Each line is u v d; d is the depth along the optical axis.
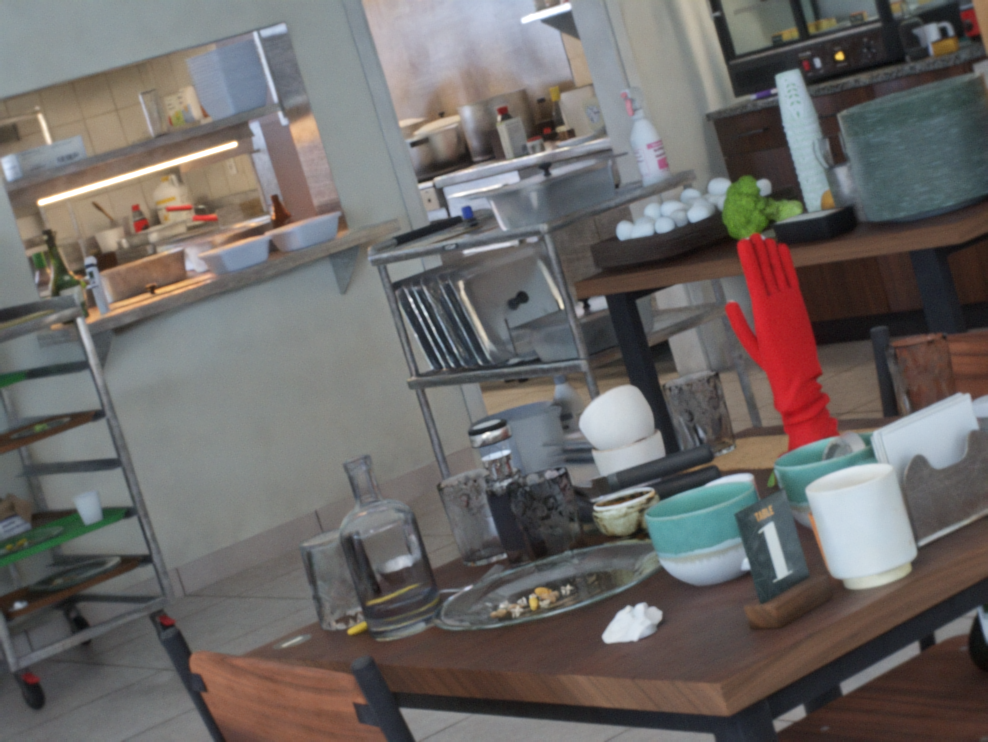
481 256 6.262
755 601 2.133
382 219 7.799
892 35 7.815
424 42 10.768
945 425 2.284
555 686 2.181
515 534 2.648
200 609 7.004
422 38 10.771
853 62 7.964
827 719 2.790
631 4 8.453
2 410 7.002
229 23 7.521
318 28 7.707
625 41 8.408
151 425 7.274
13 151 12.002
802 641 2.051
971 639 2.775
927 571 2.149
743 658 2.046
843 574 2.154
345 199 7.723
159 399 7.295
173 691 6.045
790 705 2.098
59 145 7.422
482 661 2.299
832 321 8.370
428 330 6.203
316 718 2.179
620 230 5.500
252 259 7.345
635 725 2.182
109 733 5.799
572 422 6.411
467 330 6.059
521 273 6.149
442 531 7.095
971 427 2.301
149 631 6.903
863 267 8.067
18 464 7.020
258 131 8.569
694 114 8.585
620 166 8.554
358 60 7.786
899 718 2.718
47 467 6.855
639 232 5.407
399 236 6.333
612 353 5.670
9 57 7.087
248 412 7.469
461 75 10.629
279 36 7.680
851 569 2.146
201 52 12.305
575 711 2.249
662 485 2.687
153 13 7.370
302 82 7.660
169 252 7.748
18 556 6.294
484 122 9.998
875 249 4.740
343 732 2.142
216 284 7.184
